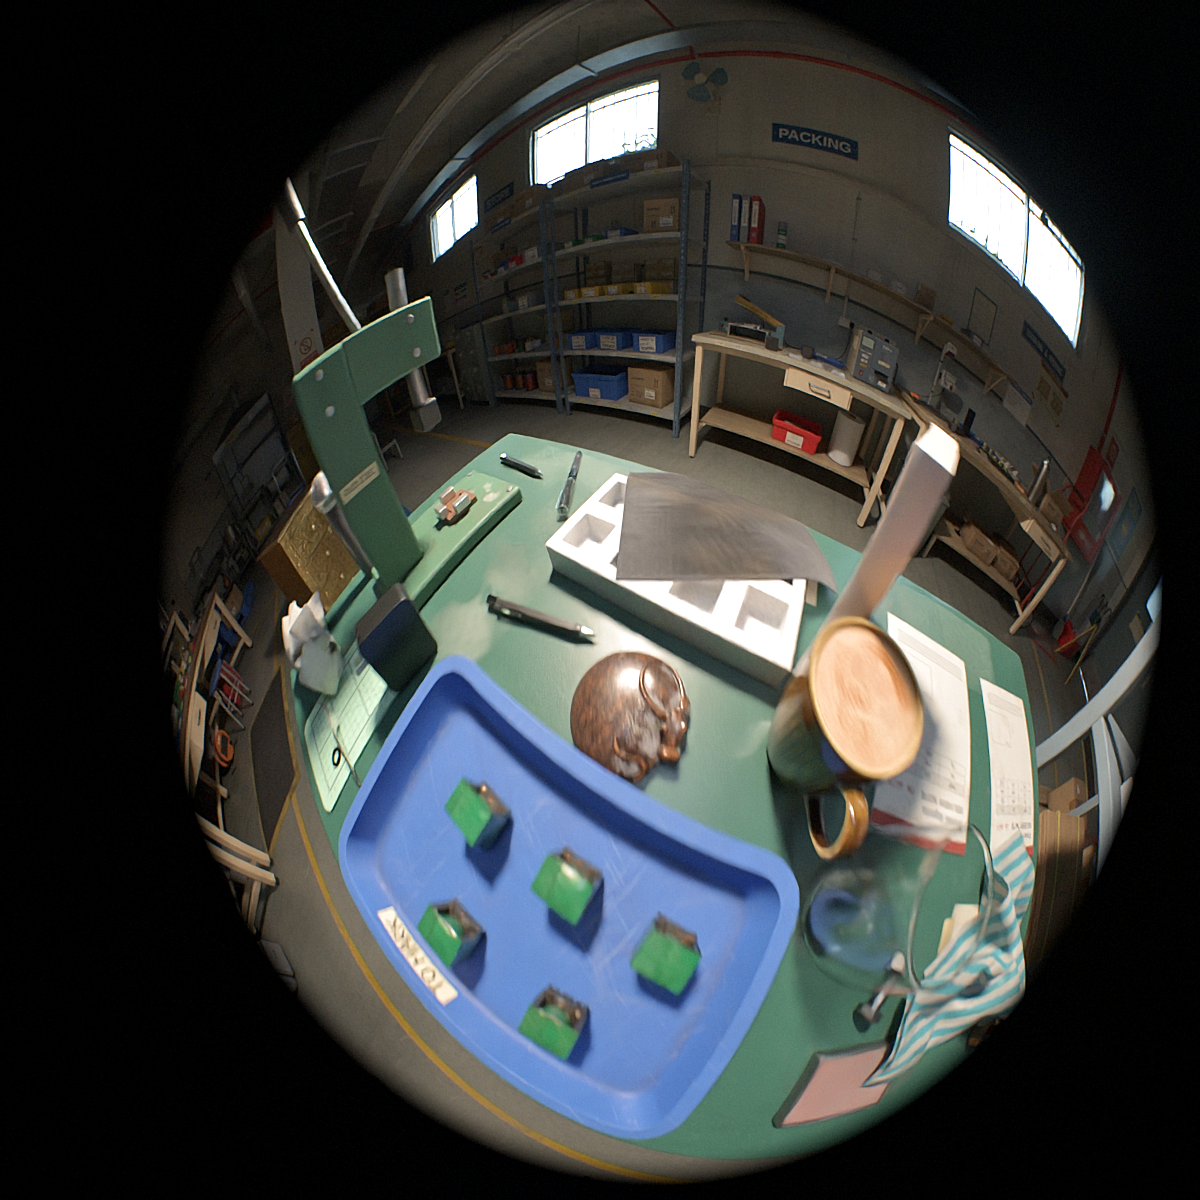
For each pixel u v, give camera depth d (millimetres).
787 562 268
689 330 1976
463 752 181
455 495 344
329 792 116
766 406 2089
